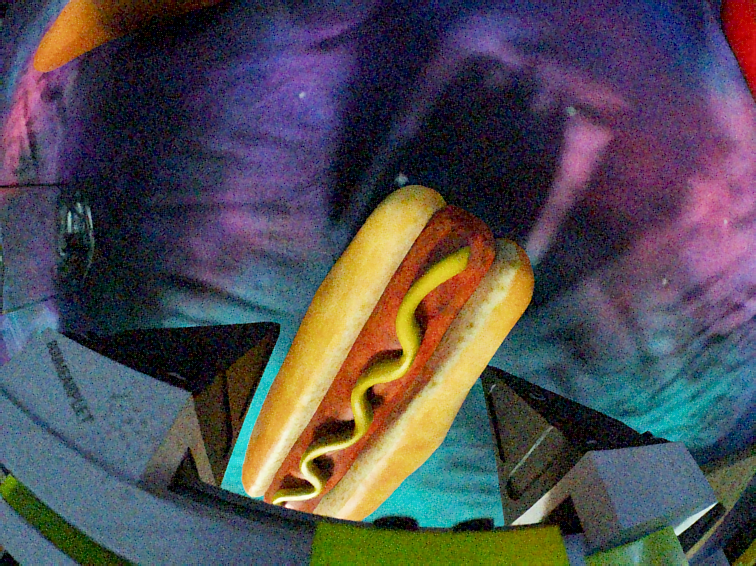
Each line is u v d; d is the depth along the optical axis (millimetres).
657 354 117
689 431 121
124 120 132
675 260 108
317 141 122
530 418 77
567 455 57
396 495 153
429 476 147
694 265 106
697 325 110
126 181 139
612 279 115
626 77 95
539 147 110
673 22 79
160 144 132
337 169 123
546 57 101
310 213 128
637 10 83
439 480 147
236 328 93
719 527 131
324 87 117
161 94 127
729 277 102
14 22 130
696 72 84
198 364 65
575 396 128
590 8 90
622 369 122
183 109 127
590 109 103
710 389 114
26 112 146
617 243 112
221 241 137
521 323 125
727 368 110
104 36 98
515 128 110
